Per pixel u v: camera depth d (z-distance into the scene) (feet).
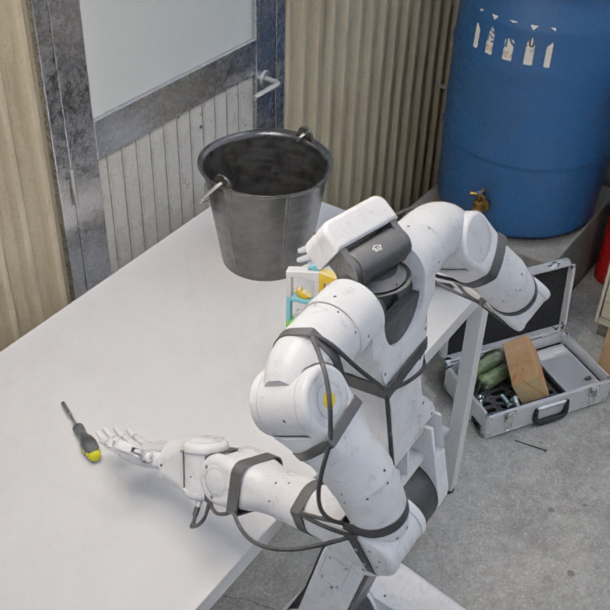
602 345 11.103
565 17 9.378
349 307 4.375
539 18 9.431
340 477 4.230
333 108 10.320
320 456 4.193
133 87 7.618
